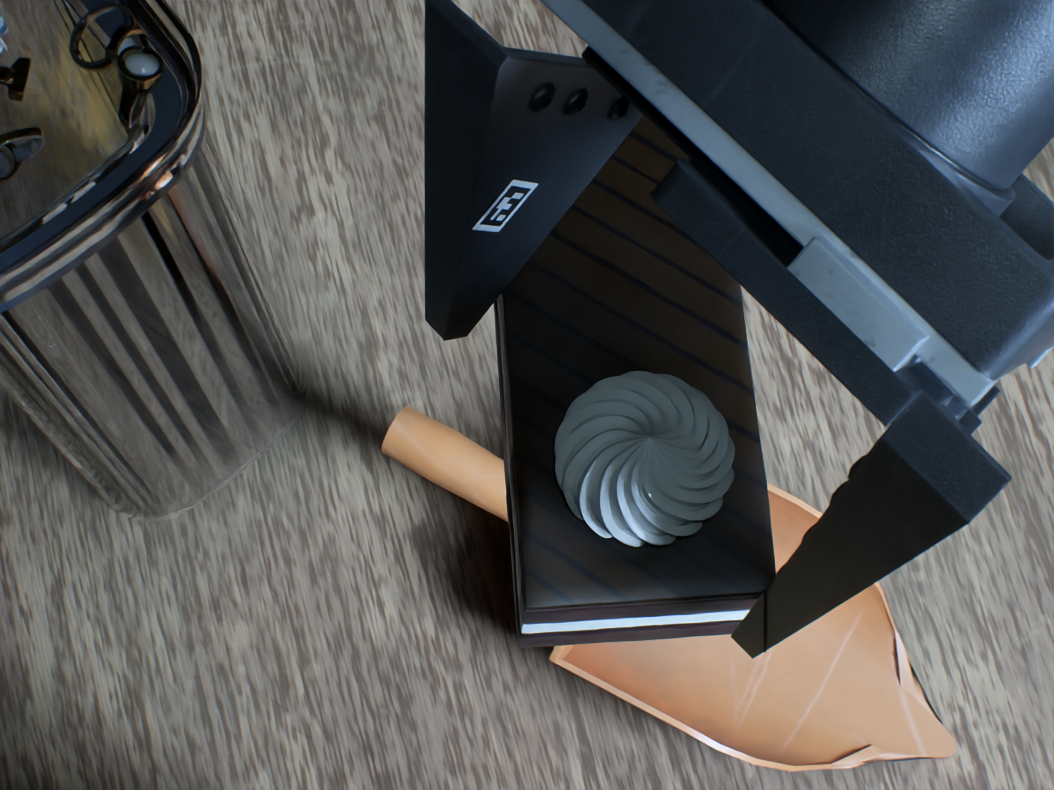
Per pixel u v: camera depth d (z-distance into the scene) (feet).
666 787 2.067
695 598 1.132
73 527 2.193
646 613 1.161
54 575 2.172
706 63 0.863
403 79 2.402
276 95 2.399
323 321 2.282
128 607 2.157
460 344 2.266
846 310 0.831
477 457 2.031
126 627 2.148
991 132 0.852
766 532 1.146
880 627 2.092
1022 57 0.828
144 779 2.082
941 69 0.831
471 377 2.251
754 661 2.109
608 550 1.137
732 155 0.864
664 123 0.947
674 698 2.054
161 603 2.158
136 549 2.182
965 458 0.828
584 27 0.892
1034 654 2.110
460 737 2.094
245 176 2.357
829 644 2.112
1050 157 2.342
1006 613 2.129
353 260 2.310
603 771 2.076
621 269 1.207
